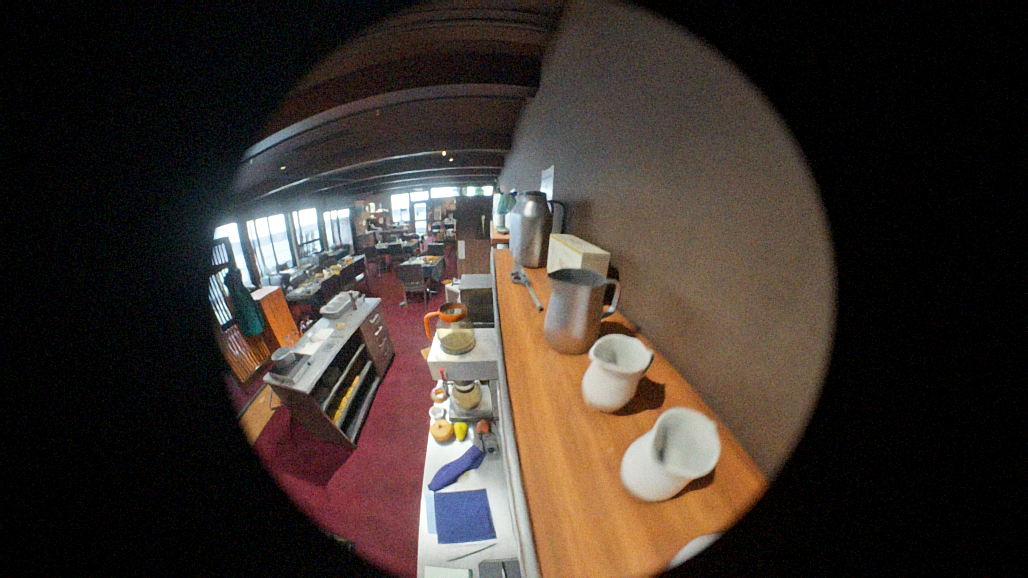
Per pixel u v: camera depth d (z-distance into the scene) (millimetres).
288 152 1283
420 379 2179
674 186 247
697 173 197
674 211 258
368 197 7706
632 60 224
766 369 117
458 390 889
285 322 1543
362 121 1385
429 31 487
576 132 560
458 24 477
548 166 908
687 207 230
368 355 1817
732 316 171
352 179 3286
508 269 660
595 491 122
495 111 1763
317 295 2481
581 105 487
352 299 1767
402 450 1329
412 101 1209
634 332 361
